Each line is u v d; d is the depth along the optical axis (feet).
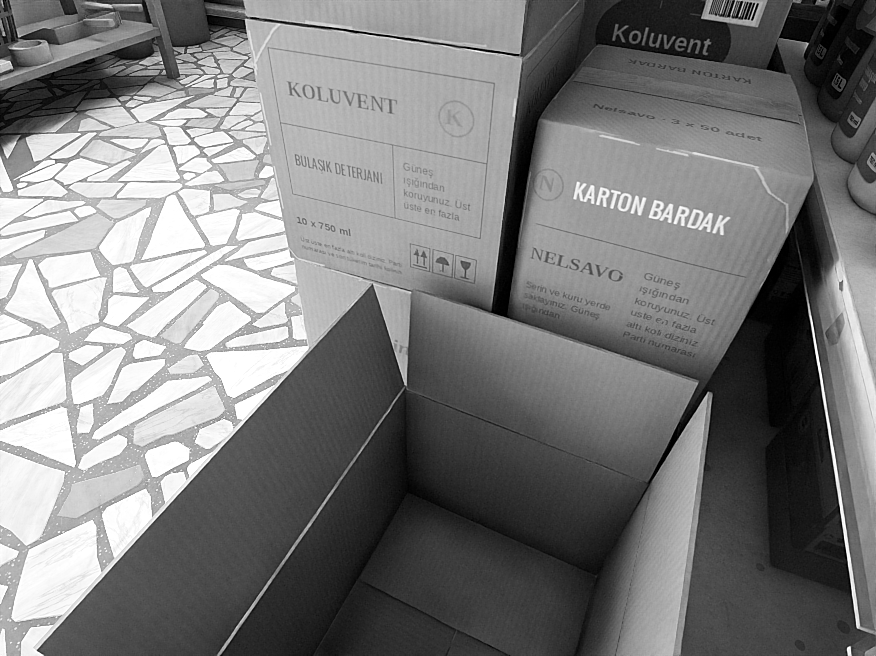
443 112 1.374
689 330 1.541
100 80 6.383
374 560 2.227
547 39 1.439
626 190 1.360
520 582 2.180
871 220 1.528
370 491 1.964
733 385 2.708
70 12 6.395
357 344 1.655
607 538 1.997
